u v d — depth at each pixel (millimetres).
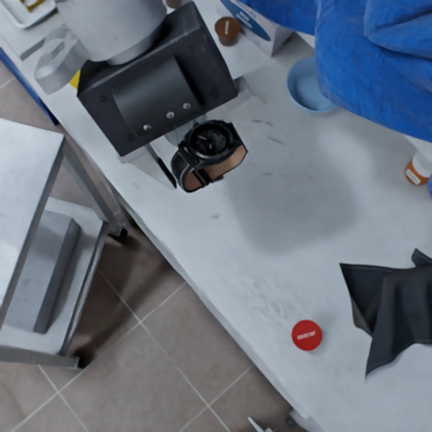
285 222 829
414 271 774
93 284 1710
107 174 856
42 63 407
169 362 1637
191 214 835
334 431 739
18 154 1046
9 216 1009
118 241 1750
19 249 990
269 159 860
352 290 794
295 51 918
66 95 898
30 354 1171
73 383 1621
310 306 791
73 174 1199
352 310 773
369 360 746
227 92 442
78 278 1494
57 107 892
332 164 856
